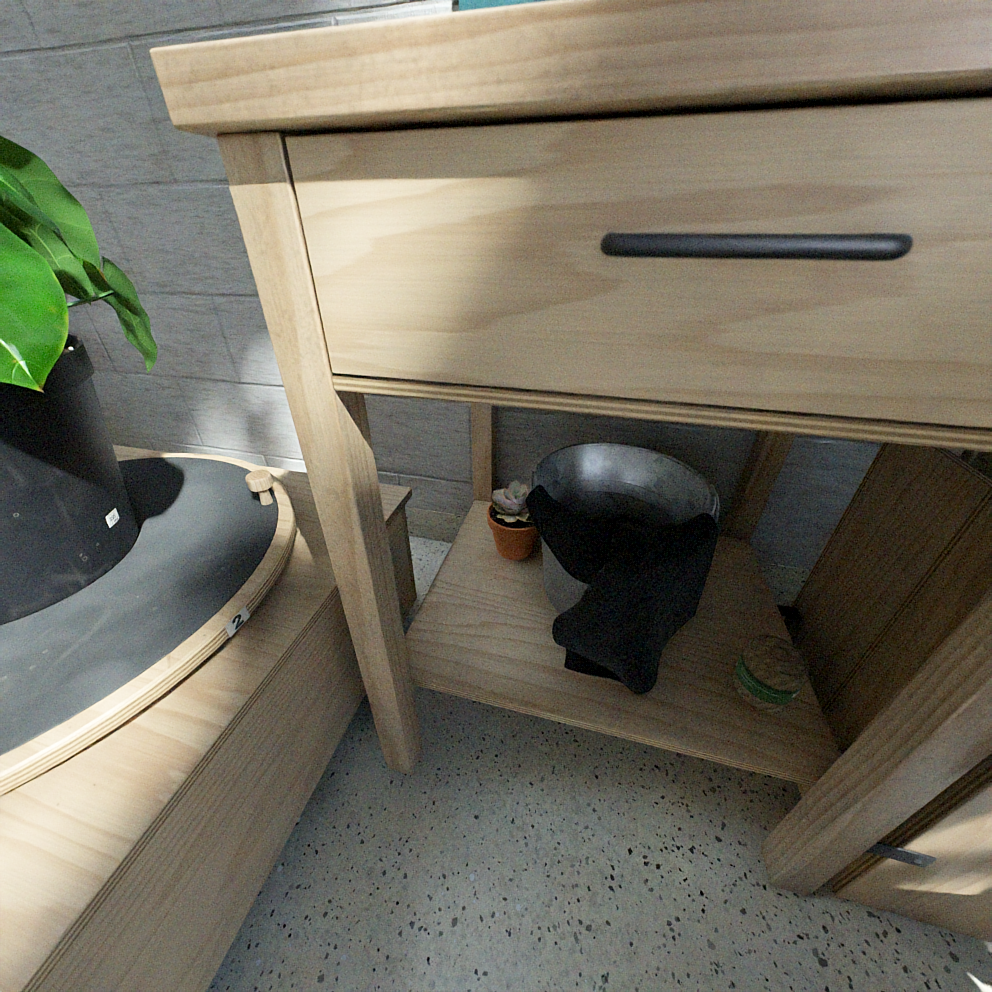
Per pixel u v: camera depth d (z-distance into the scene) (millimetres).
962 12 150
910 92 174
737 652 628
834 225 199
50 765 344
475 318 265
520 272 244
